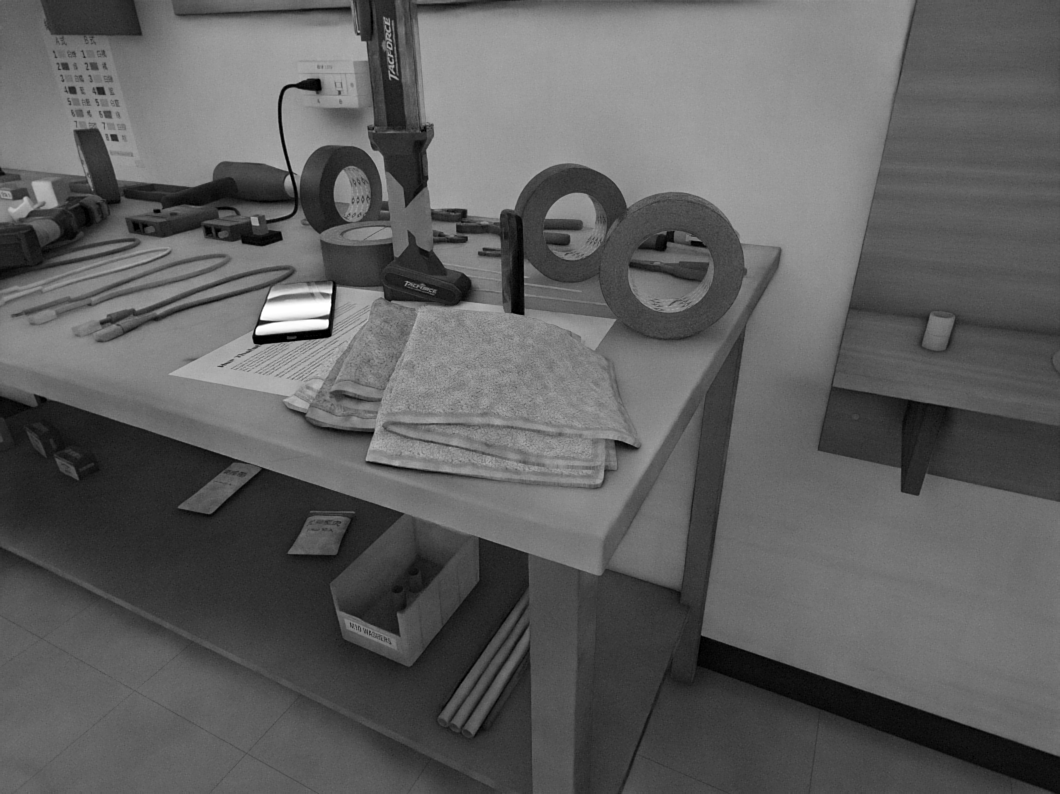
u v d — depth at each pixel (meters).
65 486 1.580
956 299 0.856
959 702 1.122
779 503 1.114
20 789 1.138
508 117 1.040
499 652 1.108
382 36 0.631
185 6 1.198
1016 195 0.783
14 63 1.503
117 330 0.674
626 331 0.669
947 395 0.703
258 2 1.127
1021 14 0.715
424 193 0.702
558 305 0.738
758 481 1.115
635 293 0.638
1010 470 0.913
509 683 1.058
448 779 1.143
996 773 1.140
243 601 1.243
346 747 1.198
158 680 1.331
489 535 0.430
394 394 0.463
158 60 1.310
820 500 1.079
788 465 1.078
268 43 1.179
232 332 0.680
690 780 1.136
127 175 1.493
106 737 1.222
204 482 1.587
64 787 1.140
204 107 1.308
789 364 1.008
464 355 0.489
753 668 1.282
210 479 1.598
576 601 0.478
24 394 2.165
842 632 1.166
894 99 0.797
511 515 0.414
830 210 0.895
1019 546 0.971
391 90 0.652
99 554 1.365
